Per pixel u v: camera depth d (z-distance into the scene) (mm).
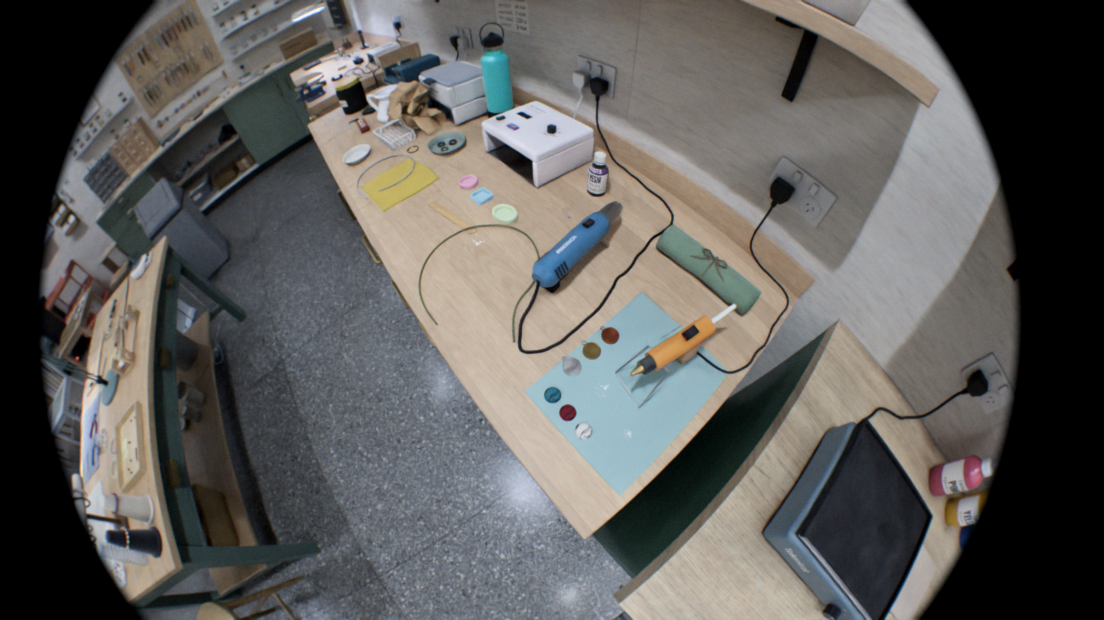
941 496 258
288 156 2622
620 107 641
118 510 329
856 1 126
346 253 1834
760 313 516
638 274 568
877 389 390
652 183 689
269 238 2001
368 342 1527
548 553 1054
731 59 376
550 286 523
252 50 1868
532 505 1149
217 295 1419
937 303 268
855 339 441
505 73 698
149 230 1283
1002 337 159
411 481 1206
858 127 275
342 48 1504
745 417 588
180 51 1306
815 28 159
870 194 312
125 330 754
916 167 223
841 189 353
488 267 592
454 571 1027
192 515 565
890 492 236
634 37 485
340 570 1007
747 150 466
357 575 1002
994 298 164
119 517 390
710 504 380
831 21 141
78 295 1425
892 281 337
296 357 1506
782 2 166
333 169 814
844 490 256
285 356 1512
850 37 137
